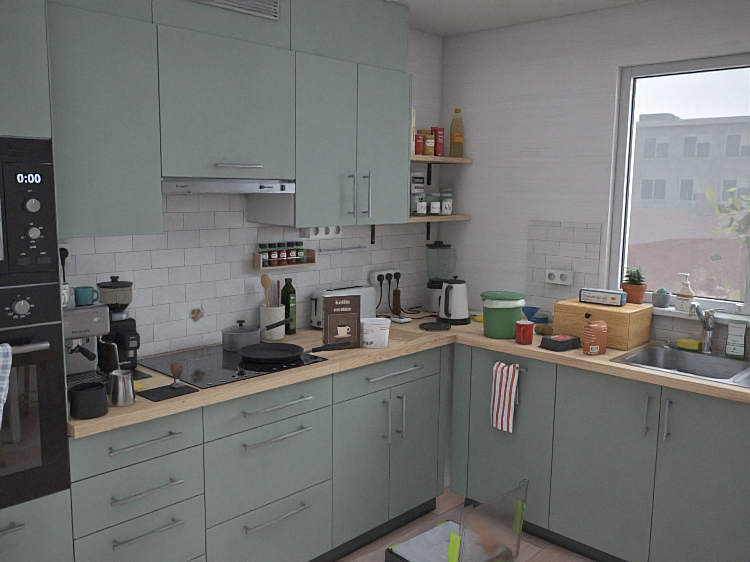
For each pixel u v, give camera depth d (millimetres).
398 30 3177
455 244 3980
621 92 3265
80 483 2031
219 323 3002
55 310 1924
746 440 2435
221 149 2523
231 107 2534
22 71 1796
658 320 3188
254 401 2472
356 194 3054
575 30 3349
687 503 2602
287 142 2741
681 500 2617
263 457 2530
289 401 2593
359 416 2886
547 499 3031
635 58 3159
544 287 3589
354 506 2924
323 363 2690
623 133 3276
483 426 3238
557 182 3492
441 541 3018
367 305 3473
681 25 3006
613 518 2819
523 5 3192
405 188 3286
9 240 1817
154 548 2237
